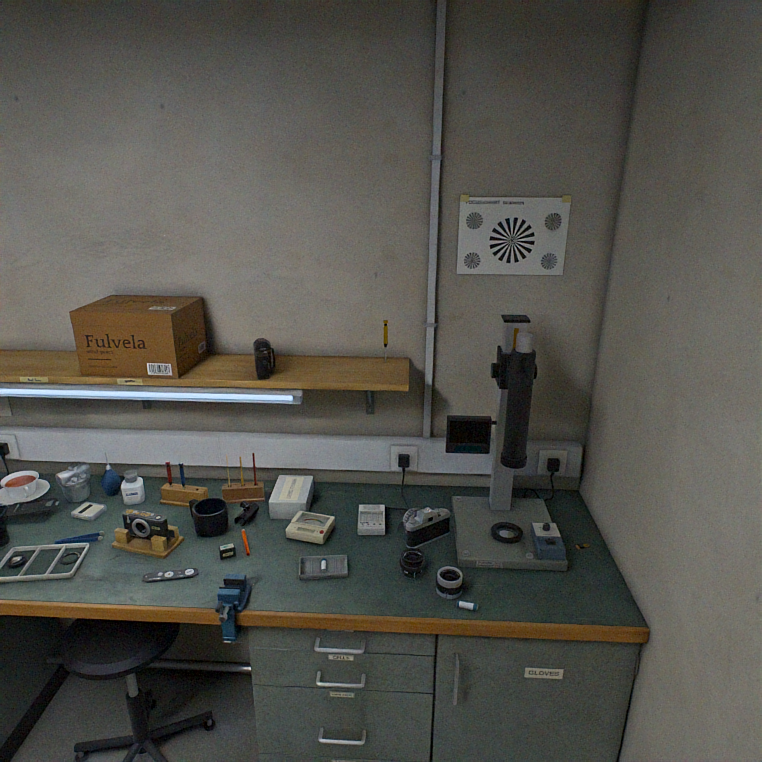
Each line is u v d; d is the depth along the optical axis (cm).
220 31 149.7
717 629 104.0
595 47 146.3
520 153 155.7
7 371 163.6
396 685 144.1
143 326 153.9
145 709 186.0
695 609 112.0
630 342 147.9
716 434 105.8
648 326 137.0
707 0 112.6
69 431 188.8
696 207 115.1
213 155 160.2
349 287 170.8
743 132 99.2
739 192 100.0
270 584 145.9
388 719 148.2
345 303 172.5
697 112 115.5
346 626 135.8
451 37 147.3
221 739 199.6
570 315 170.0
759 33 95.2
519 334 141.8
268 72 152.4
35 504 173.1
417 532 158.6
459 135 155.0
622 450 151.8
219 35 150.0
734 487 99.6
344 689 145.7
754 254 95.3
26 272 174.7
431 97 152.2
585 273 165.6
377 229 164.6
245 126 157.2
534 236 162.5
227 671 225.2
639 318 142.5
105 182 164.3
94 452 189.5
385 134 155.9
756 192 95.1
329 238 166.2
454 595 139.7
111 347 156.8
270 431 188.5
